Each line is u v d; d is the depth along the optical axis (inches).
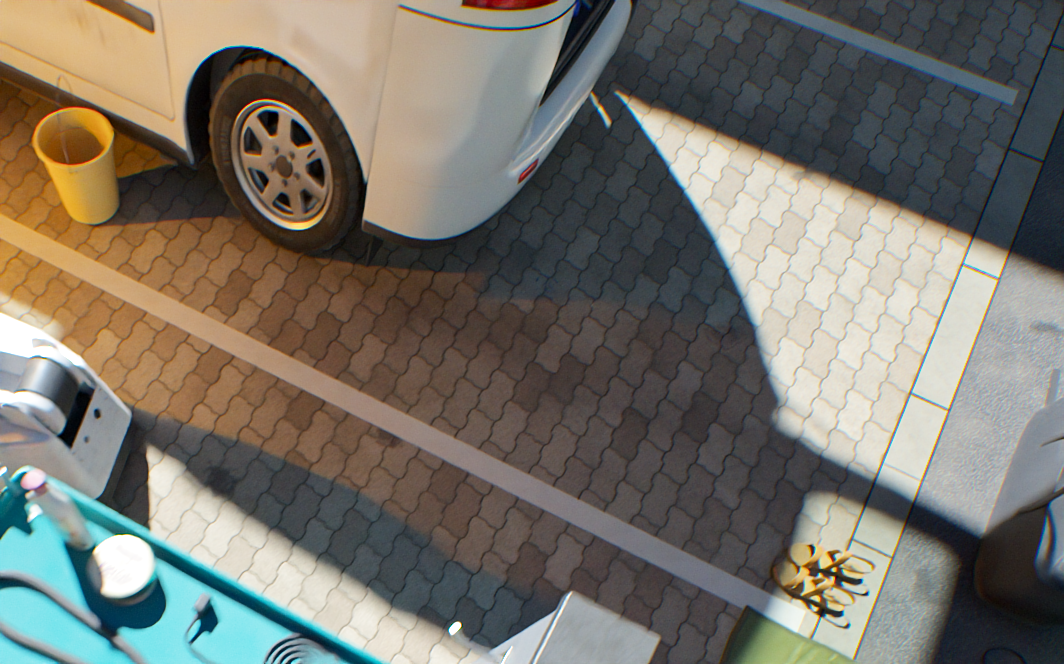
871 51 101.38
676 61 100.81
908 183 95.10
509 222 93.16
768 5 103.73
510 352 87.84
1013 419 85.55
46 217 93.14
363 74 63.32
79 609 42.66
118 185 94.59
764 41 101.89
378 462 83.74
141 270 90.94
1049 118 98.21
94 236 92.35
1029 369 87.43
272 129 77.88
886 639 78.15
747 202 94.16
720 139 97.02
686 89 99.41
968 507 82.43
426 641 77.92
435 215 73.67
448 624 78.45
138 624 43.18
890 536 81.43
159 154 96.02
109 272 90.79
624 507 82.29
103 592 41.62
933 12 103.52
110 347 87.86
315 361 87.41
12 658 42.59
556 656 30.56
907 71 100.44
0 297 89.77
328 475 83.27
